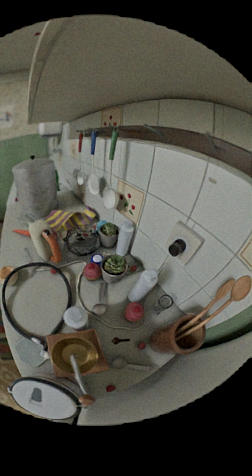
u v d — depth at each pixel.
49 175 0.641
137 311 0.275
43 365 0.165
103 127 0.435
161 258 0.374
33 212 0.699
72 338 0.180
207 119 0.130
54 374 0.122
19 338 0.223
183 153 0.223
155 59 0.051
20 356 0.166
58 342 0.167
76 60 0.076
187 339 0.173
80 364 0.142
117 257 0.410
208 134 0.109
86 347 0.176
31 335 0.243
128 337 0.260
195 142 0.177
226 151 0.124
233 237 0.156
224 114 0.088
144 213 0.404
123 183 0.459
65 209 0.824
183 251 0.252
